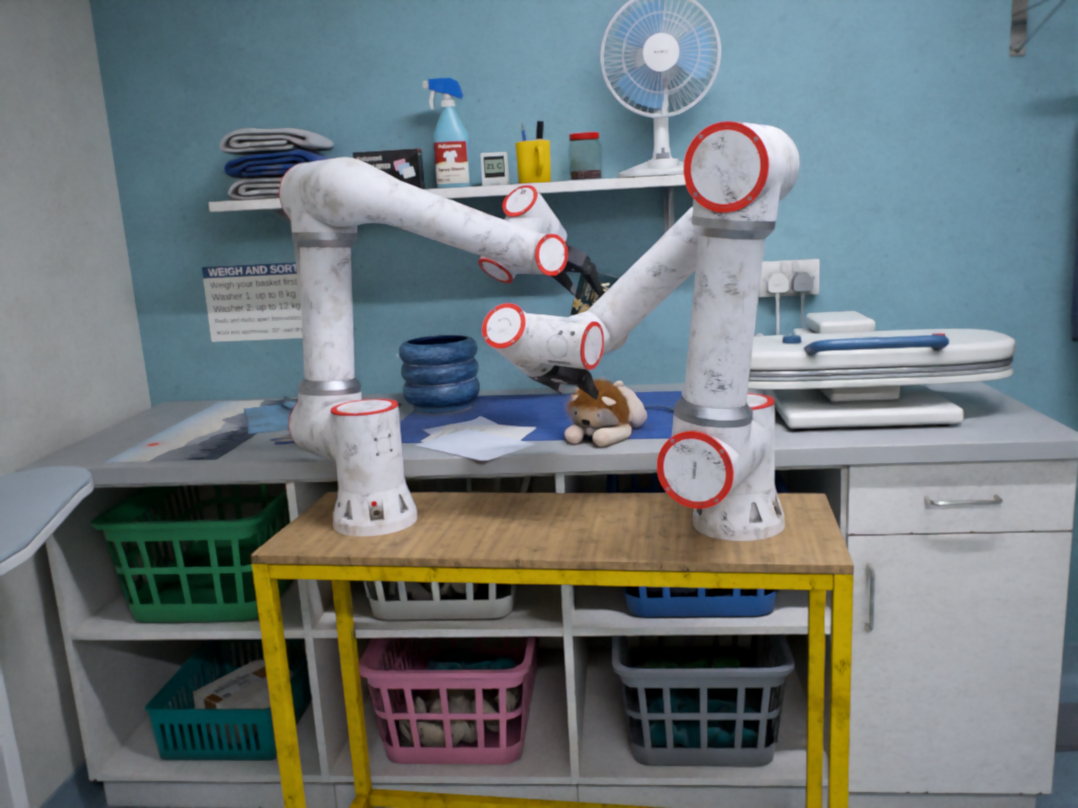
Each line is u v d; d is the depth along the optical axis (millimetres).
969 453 1710
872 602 1776
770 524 1456
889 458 1725
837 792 1425
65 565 2010
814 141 2213
